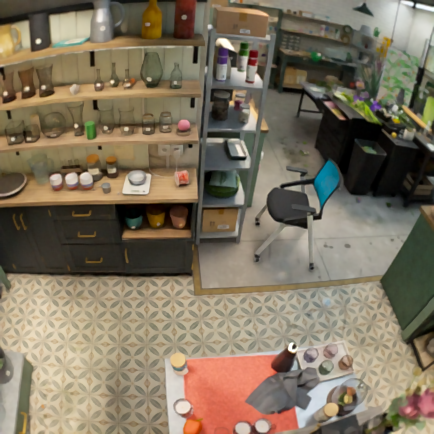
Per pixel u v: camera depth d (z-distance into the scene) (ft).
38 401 5.572
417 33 17.638
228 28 5.792
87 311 7.585
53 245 7.335
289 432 3.365
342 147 12.221
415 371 2.704
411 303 7.511
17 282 7.857
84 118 6.346
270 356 4.708
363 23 18.248
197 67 5.960
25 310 7.270
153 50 5.592
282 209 8.596
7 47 4.395
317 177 8.919
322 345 4.821
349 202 11.929
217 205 8.732
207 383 4.309
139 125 6.557
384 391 6.452
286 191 9.232
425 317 6.738
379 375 6.805
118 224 7.192
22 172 6.951
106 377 6.387
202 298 8.275
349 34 18.816
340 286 8.904
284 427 3.845
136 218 7.424
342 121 11.490
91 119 6.393
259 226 10.473
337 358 4.700
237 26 5.769
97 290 8.091
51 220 6.765
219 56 6.208
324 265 9.458
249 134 9.231
